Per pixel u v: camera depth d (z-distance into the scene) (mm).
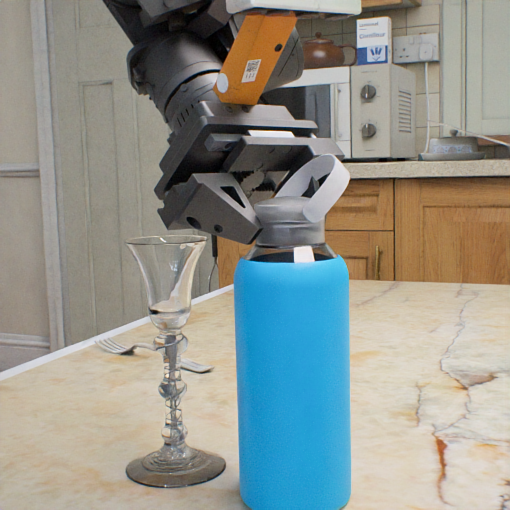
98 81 2973
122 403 739
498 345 919
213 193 482
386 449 603
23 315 3454
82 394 772
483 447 601
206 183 482
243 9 446
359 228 2184
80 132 3026
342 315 485
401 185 2121
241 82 507
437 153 2123
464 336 969
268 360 476
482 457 582
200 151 499
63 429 671
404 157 2438
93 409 723
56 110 3107
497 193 2023
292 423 477
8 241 3438
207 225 495
